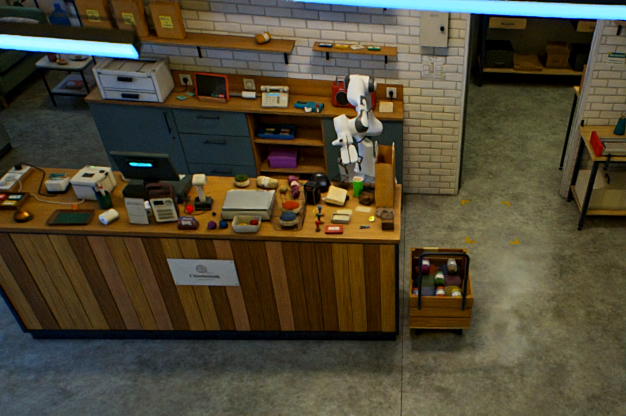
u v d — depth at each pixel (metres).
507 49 7.930
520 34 7.959
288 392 3.752
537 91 7.774
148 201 3.538
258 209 3.521
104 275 3.630
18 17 6.807
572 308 4.556
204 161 4.983
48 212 3.478
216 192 3.771
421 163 5.467
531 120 7.097
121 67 4.579
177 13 4.446
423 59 4.850
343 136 3.746
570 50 7.756
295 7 4.558
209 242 3.506
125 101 4.616
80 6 4.344
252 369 3.876
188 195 3.721
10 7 6.765
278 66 4.833
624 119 5.124
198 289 3.737
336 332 4.045
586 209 5.237
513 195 5.774
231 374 3.834
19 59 6.392
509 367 4.042
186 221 3.432
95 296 3.738
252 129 4.872
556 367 4.073
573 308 4.557
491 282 4.730
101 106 4.648
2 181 3.571
